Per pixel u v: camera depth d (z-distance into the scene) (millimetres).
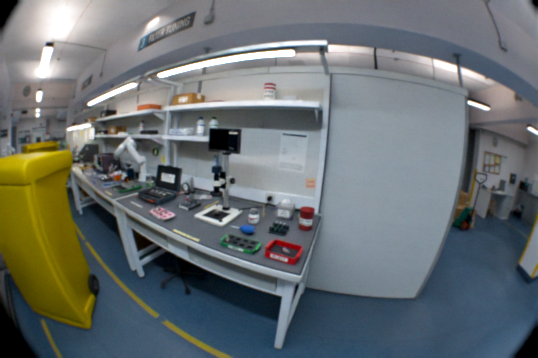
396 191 1265
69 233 817
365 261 1406
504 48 493
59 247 620
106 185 1496
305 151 1418
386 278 1352
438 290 1252
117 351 518
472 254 1645
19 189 327
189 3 1489
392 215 1293
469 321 644
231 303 1362
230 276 923
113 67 2137
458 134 1017
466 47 741
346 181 1390
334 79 1311
